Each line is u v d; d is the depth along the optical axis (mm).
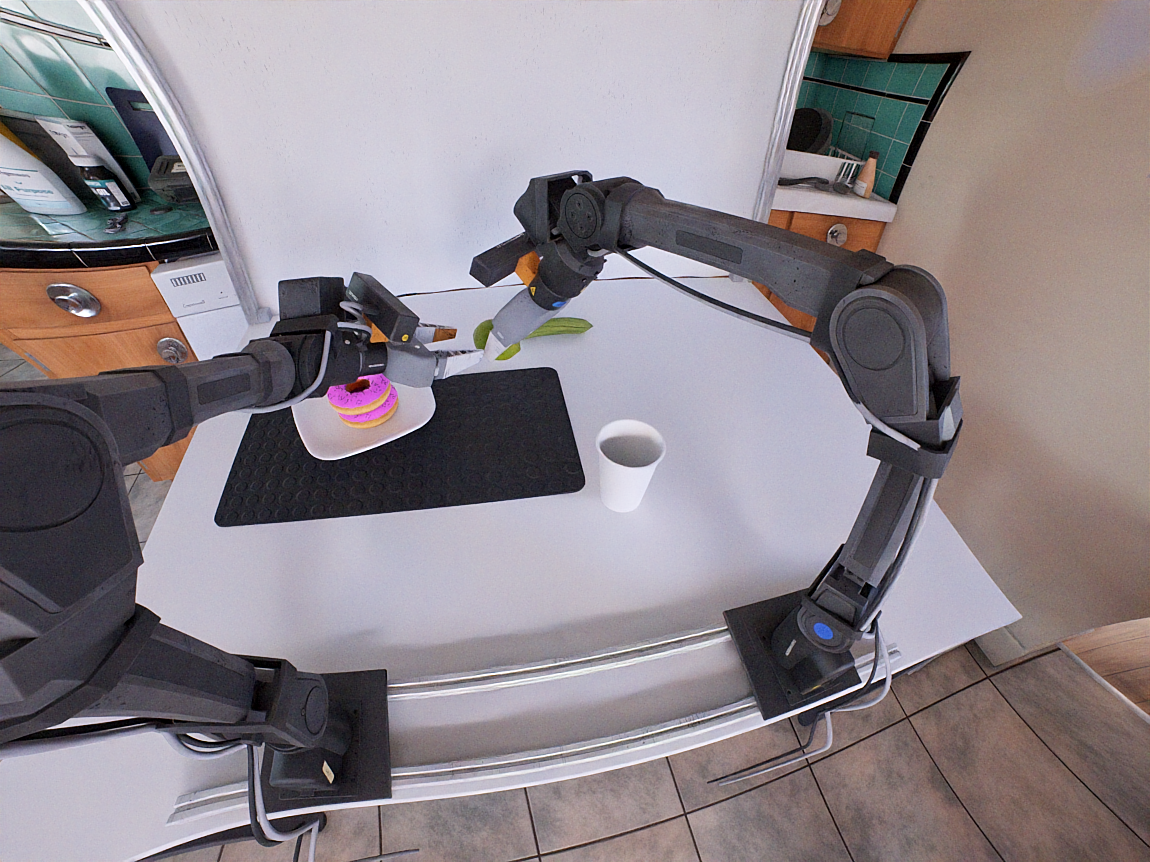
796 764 984
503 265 505
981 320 1095
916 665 692
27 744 186
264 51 650
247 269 920
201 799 364
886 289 241
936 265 1204
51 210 964
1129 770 995
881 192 1331
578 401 830
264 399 324
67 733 205
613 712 478
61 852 359
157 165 1017
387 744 414
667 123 901
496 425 775
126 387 185
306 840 826
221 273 932
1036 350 966
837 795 928
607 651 509
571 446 750
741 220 338
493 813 903
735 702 468
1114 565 887
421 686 470
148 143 1094
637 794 946
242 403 295
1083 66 849
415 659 507
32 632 136
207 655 232
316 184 838
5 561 128
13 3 952
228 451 708
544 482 697
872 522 331
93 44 992
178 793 380
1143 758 1016
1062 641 1199
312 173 820
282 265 934
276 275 948
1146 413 816
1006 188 968
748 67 824
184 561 558
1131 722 1066
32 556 134
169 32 617
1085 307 869
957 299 1158
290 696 290
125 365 1055
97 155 990
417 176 882
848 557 364
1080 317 878
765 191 1018
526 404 813
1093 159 839
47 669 149
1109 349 846
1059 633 992
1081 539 929
